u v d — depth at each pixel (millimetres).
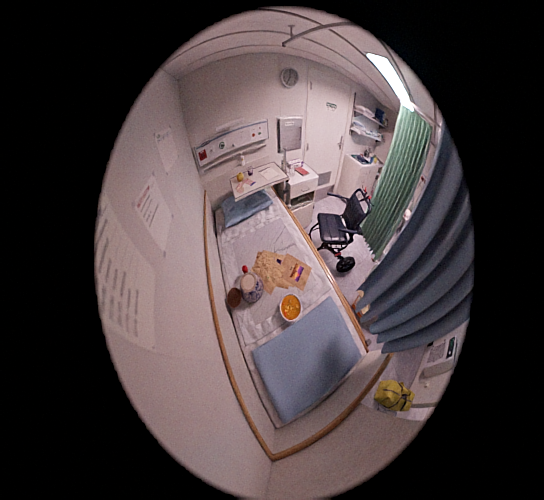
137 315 117
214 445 120
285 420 494
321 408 526
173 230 419
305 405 568
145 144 155
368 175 2010
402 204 837
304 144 1522
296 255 1119
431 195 167
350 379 613
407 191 713
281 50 458
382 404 737
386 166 860
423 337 210
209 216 1167
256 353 722
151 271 219
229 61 423
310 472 120
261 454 237
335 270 1791
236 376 515
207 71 388
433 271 211
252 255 1122
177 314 307
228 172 1259
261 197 1309
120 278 79
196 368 283
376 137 1761
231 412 313
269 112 1036
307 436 335
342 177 2263
